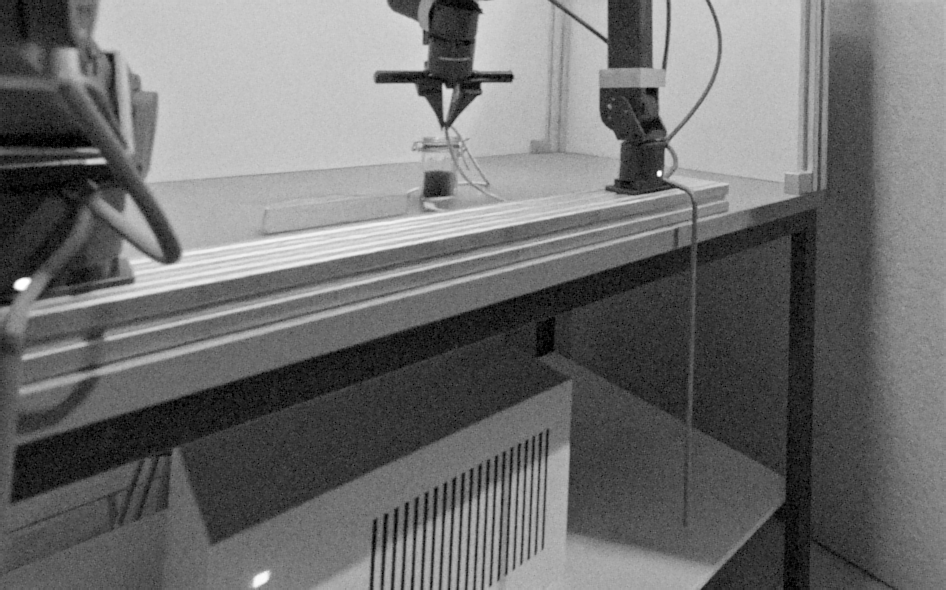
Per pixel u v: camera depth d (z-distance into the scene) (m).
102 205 0.338
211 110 0.974
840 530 1.107
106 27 0.879
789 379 0.964
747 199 0.883
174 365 0.346
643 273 0.665
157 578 0.772
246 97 1.011
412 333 0.463
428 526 0.652
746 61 1.123
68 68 0.248
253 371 0.376
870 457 1.076
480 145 1.352
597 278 0.612
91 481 1.265
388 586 0.618
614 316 1.572
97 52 0.314
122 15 0.892
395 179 1.003
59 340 0.321
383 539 0.614
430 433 0.673
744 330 1.283
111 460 0.331
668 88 1.262
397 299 0.446
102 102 0.273
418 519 0.643
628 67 0.715
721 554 0.832
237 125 1.001
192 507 0.563
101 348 0.330
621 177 0.711
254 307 0.385
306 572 0.560
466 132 1.326
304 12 1.080
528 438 0.753
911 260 1.046
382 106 1.185
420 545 0.644
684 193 0.724
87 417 0.319
